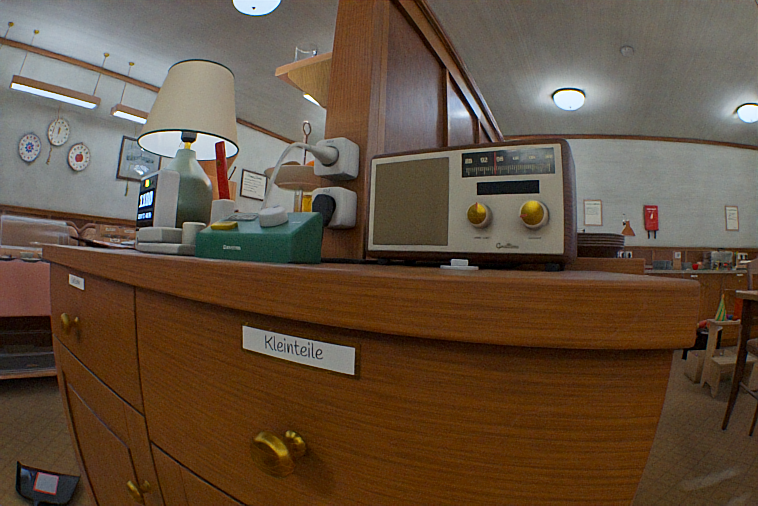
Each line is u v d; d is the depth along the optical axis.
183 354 0.284
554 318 0.146
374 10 0.706
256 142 4.623
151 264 0.280
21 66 1.710
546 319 0.148
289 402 0.230
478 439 0.175
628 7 1.631
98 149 2.664
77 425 0.477
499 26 2.242
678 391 1.833
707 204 3.295
